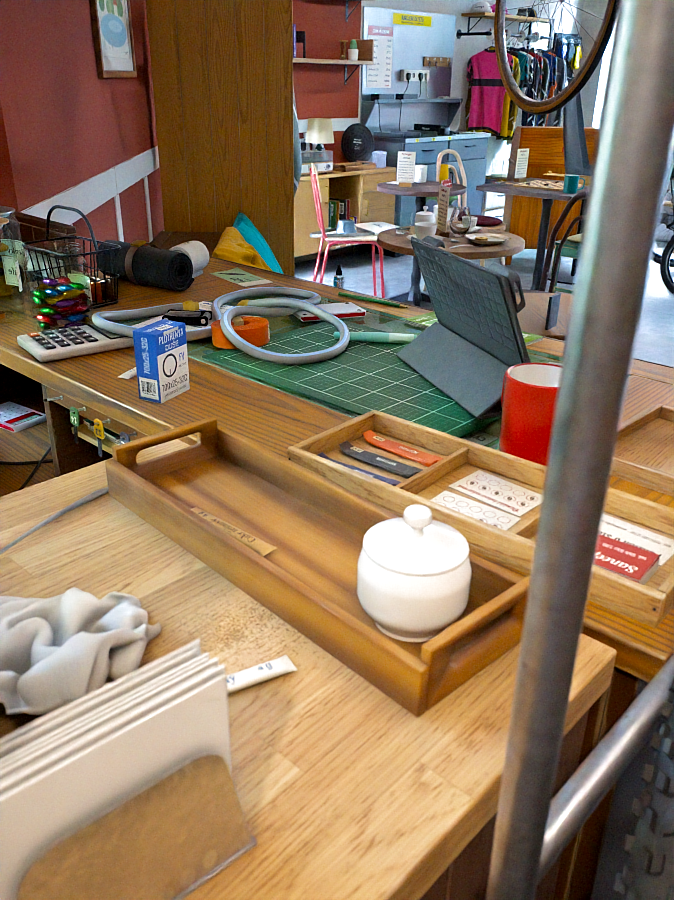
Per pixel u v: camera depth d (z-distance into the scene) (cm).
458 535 59.9
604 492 28.2
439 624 57.4
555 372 89.7
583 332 25.7
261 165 344.2
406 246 305.2
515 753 33.8
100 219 255.1
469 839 48.8
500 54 276.9
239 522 74.8
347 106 615.7
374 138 625.6
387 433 93.0
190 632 61.3
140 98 319.3
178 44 323.5
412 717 53.6
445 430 95.7
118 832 37.0
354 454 87.1
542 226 495.3
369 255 656.2
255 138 339.5
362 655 56.1
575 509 28.1
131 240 300.5
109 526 75.3
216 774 40.4
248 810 46.7
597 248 24.6
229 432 85.8
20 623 55.7
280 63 327.8
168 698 37.7
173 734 38.1
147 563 69.8
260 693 55.4
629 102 22.7
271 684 56.2
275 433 94.6
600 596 64.3
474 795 48.0
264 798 47.5
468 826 48.0
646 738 46.4
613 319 25.2
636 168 23.2
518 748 33.6
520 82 694.7
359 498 72.9
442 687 54.5
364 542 59.0
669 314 504.1
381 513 70.5
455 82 702.9
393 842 44.9
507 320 95.3
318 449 86.9
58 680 50.0
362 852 44.3
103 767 35.7
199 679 38.7
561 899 77.6
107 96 265.9
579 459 27.3
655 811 43.4
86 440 122.9
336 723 53.0
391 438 92.5
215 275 167.9
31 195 191.2
